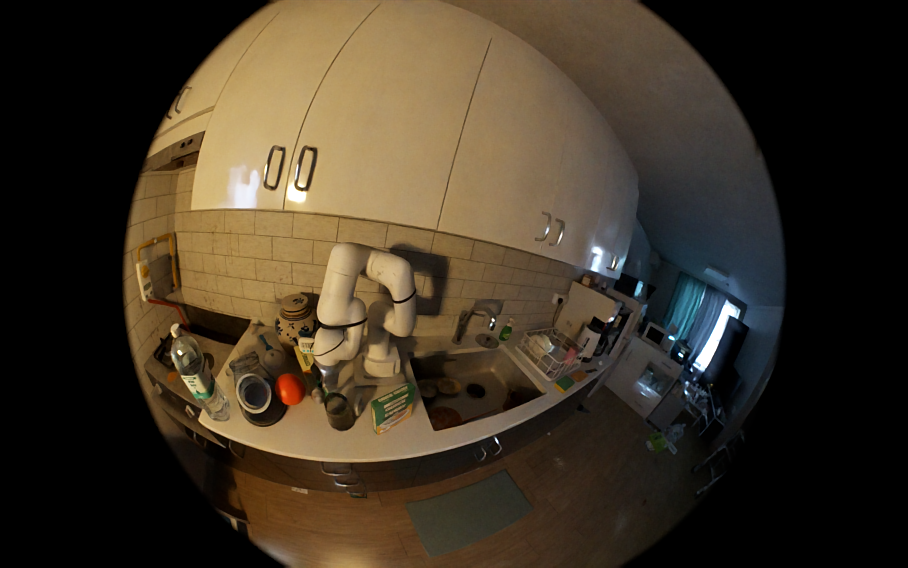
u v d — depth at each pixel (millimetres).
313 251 618
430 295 897
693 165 335
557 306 1375
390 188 389
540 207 571
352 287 394
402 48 231
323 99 234
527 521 455
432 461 492
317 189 322
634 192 862
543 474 827
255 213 448
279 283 587
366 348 640
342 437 351
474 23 233
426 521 462
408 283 447
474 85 344
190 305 308
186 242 242
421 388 830
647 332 1496
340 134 293
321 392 424
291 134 239
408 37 214
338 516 320
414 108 329
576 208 645
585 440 1097
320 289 679
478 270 952
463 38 254
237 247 442
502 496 674
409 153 373
